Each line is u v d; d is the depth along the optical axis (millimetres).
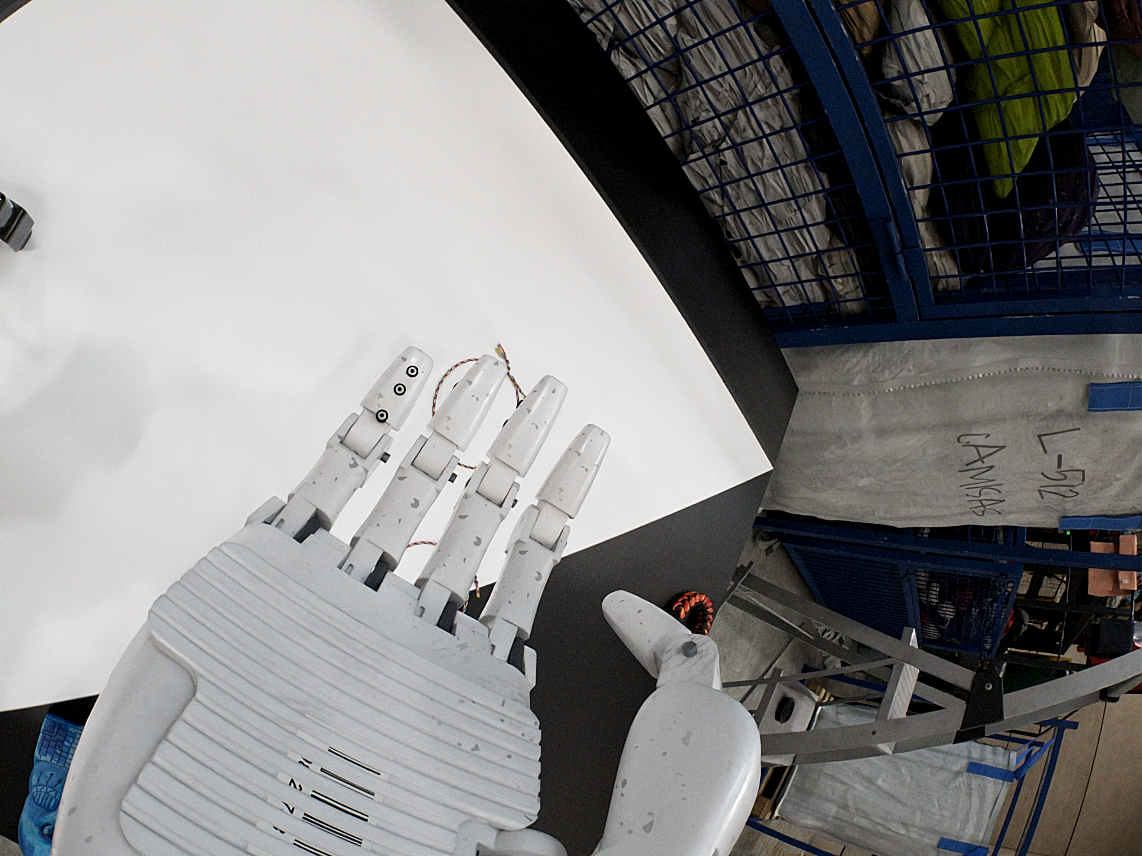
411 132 283
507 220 340
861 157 504
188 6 167
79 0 116
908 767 2097
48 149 133
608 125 409
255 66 207
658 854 54
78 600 158
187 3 166
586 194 392
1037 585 2619
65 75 127
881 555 1761
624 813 62
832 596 2412
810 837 3966
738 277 562
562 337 378
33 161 128
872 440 1053
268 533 90
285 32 214
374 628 86
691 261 494
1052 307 480
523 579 132
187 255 199
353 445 129
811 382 1079
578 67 382
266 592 72
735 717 75
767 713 855
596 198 400
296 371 246
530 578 134
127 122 162
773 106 534
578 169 385
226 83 197
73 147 143
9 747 109
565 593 384
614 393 418
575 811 397
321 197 248
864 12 378
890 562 1798
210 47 185
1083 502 839
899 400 962
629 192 428
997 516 1075
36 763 100
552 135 365
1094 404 657
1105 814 3720
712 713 77
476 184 320
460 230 314
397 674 77
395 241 283
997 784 1688
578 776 398
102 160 157
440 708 76
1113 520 808
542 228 362
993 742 6287
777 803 2460
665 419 466
